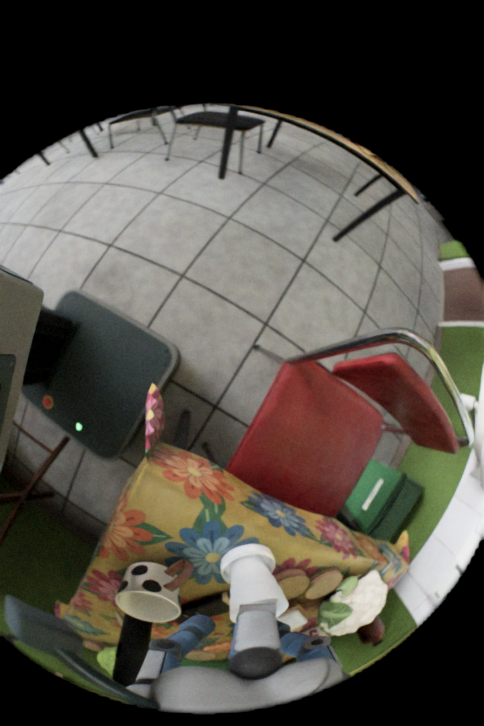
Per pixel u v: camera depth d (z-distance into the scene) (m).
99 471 1.059
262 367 1.010
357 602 0.251
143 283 0.936
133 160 0.766
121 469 1.060
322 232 0.903
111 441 0.780
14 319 0.140
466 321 0.669
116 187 0.816
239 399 1.028
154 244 0.905
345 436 0.590
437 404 0.245
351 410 0.580
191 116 0.326
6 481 0.966
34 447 1.032
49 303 0.924
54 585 0.643
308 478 0.604
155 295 0.948
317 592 0.306
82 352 0.730
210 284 0.948
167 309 0.960
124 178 0.804
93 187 0.800
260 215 0.888
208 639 0.353
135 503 0.285
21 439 1.023
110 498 1.082
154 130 0.664
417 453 0.926
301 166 0.793
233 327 0.981
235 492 0.349
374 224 0.873
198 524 0.292
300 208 0.875
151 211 0.868
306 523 0.377
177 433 0.685
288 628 0.117
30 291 0.148
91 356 0.734
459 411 0.203
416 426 0.353
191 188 0.846
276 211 0.882
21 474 1.054
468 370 0.627
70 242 0.871
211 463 0.393
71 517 1.099
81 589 0.317
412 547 0.624
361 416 0.584
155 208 0.866
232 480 0.383
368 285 0.953
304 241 0.915
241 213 0.885
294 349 1.001
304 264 0.937
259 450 0.587
